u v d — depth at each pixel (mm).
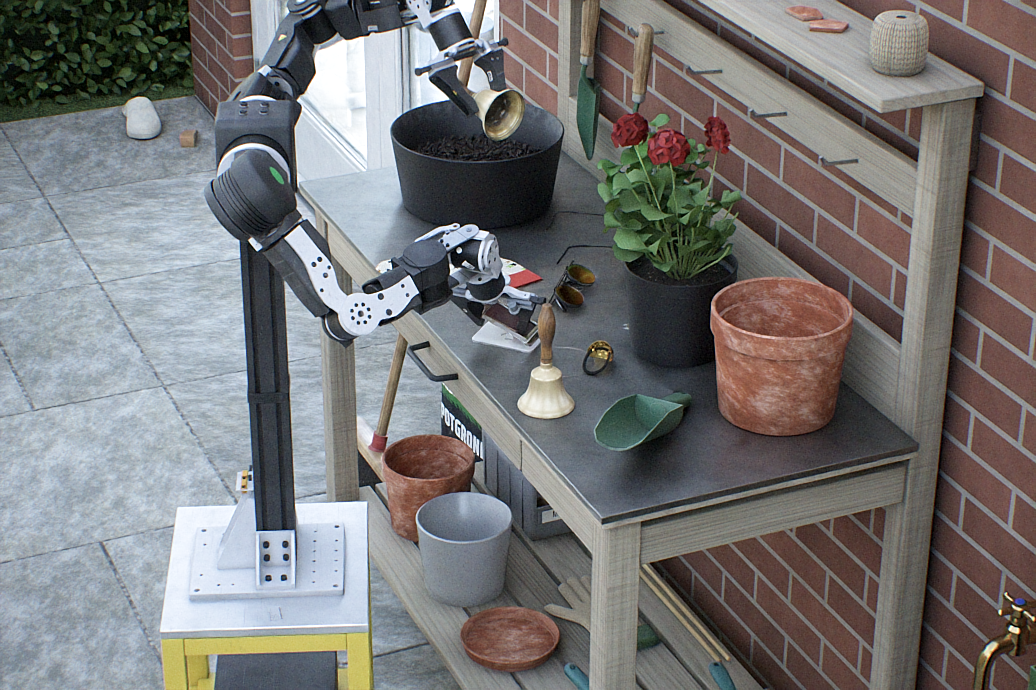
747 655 3879
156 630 4196
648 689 3650
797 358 3033
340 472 4137
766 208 3519
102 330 5326
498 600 3878
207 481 4692
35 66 6625
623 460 3047
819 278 3402
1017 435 2981
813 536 3572
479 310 3362
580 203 3841
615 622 3028
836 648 3569
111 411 4964
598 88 3807
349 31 3432
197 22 6575
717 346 3112
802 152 3380
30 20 6577
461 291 3308
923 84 2874
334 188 3897
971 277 3015
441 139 3924
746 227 3479
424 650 4139
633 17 3697
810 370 3055
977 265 2996
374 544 4040
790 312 3205
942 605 3240
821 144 3200
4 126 6519
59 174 6192
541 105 4285
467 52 3364
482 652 3728
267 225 3068
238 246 5761
